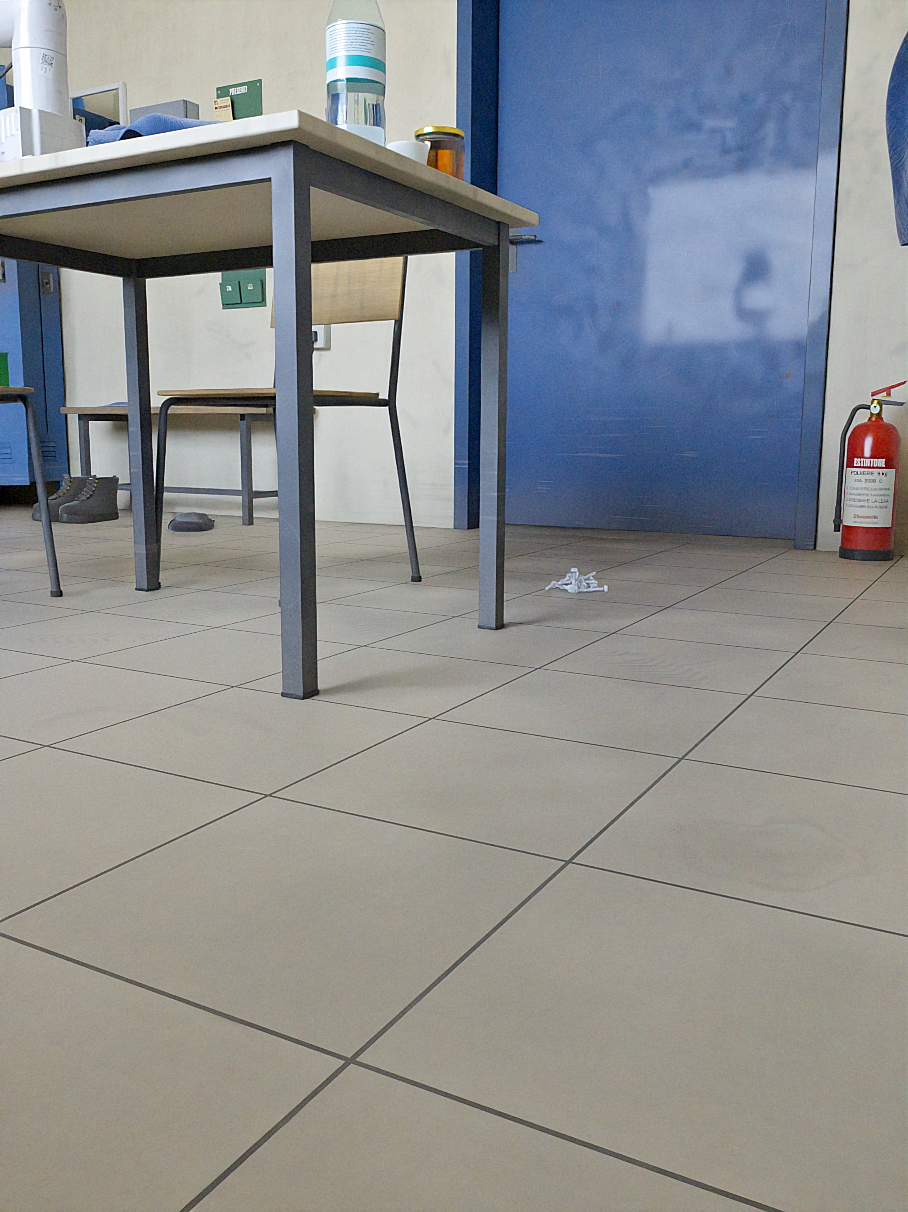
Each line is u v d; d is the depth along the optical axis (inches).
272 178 52.24
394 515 158.11
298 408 53.61
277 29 155.78
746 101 131.67
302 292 53.06
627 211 141.07
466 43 140.65
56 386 185.57
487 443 74.14
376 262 95.30
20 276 177.26
